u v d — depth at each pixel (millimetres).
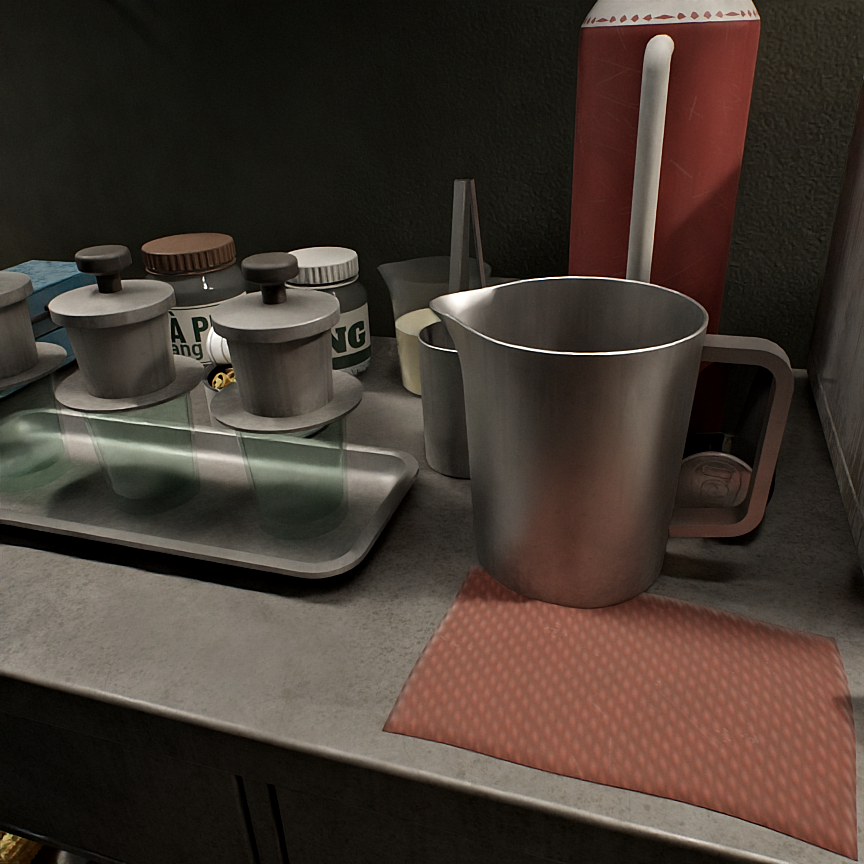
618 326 463
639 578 426
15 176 908
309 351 439
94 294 476
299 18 727
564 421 368
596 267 590
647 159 493
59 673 400
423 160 751
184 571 473
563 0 653
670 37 500
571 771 334
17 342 524
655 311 443
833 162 645
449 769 338
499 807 328
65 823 472
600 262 586
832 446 530
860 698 364
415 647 407
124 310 456
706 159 535
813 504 512
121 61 802
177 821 430
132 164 852
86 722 399
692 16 495
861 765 332
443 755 345
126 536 474
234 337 425
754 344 384
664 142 528
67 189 894
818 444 584
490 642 406
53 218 918
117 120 834
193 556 458
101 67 812
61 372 776
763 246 691
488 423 397
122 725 390
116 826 454
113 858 478
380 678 388
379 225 795
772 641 399
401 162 758
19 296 512
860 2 592
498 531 425
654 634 407
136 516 527
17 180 910
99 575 473
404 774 339
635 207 510
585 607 424
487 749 346
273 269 425
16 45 831
